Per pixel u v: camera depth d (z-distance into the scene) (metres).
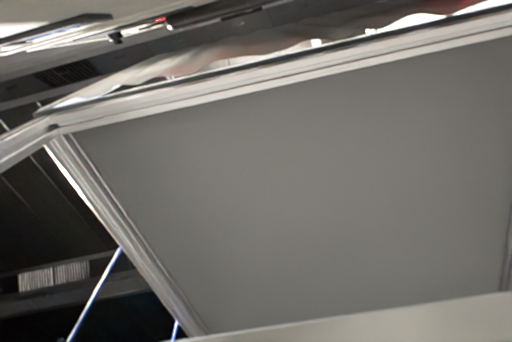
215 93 0.603
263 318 1.039
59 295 4.241
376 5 1.276
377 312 0.098
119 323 5.020
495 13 0.564
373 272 0.934
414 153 0.728
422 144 0.716
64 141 0.650
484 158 0.738
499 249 0.893
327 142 0.710
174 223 0.824
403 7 0.859
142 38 2.626
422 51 0.570
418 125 0.692
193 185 0.763
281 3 2.530
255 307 1.008
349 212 0.815
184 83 0.625
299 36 0.730
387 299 0.999
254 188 0.771
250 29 2.737
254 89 0.601
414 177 0.762
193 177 0.752
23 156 0.537
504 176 0.765
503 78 0.641
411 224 0.840
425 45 0.566
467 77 0.639
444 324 0.090
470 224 0.843
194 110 0.665
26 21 0.280
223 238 0.854
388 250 0.888
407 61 0.621
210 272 0.922
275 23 2.721
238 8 0.254
